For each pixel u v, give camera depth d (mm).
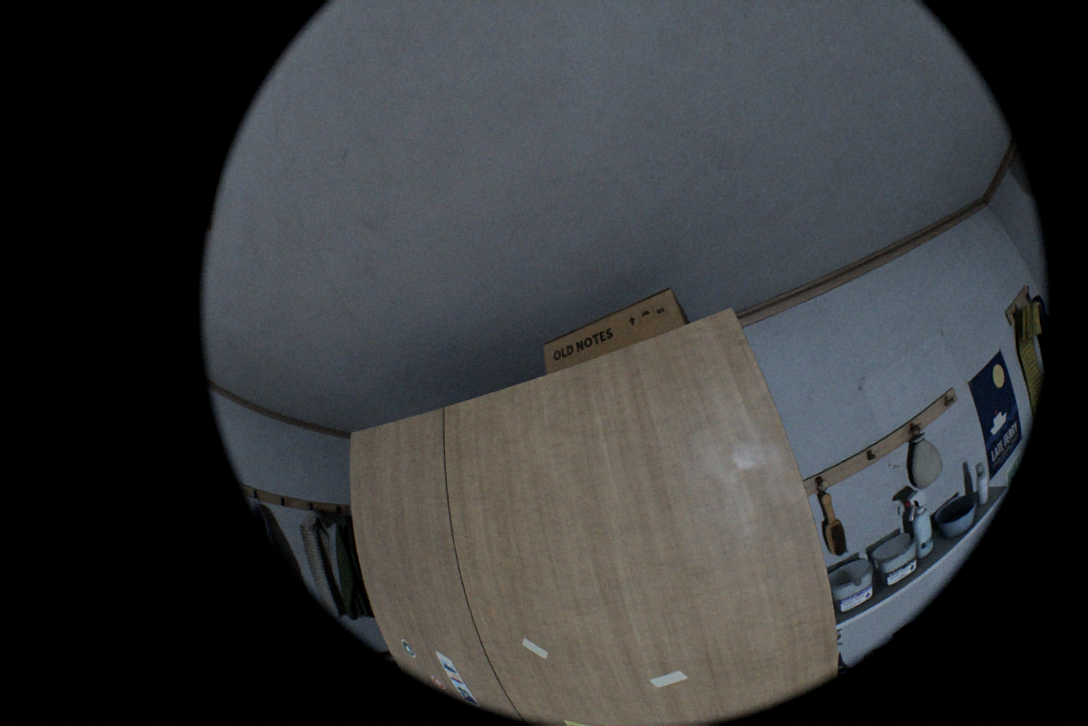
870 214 546
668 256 527
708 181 388
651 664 143
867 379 644
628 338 482
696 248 525
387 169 236
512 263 439
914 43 149
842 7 146
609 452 285
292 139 133
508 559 252
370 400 811
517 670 152
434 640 183
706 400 277
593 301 600
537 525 267
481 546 269
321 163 182
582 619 193
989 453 297
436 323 520
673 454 263
